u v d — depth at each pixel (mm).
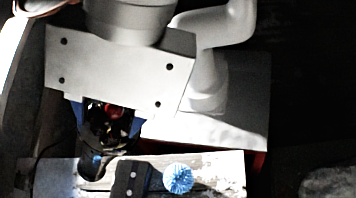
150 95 255
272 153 805
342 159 739
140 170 632
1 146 1126
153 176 653
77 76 247
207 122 716
